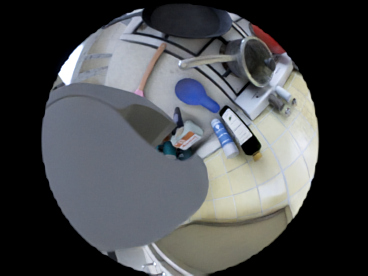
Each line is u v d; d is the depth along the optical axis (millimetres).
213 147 418
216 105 312
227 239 82
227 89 265
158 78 222
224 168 337
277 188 99
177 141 378
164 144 466
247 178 225
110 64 131
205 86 254
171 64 189
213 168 392
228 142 276
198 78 231
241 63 109
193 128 335
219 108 321
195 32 86
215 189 331
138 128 63
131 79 205
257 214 112
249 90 231
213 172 383
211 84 247
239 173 264
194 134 349
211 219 258
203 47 142
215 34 75
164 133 95
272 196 103
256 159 166
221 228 171
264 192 139
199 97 281
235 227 134
